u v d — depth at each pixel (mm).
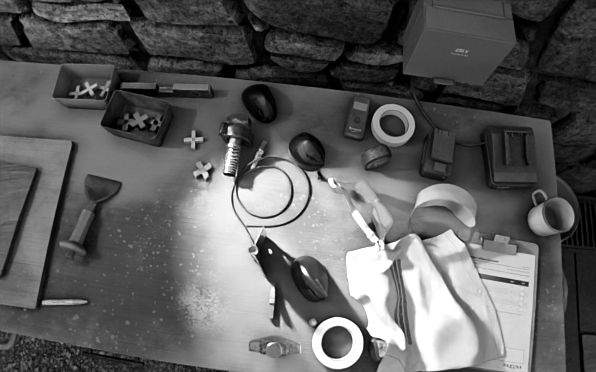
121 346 905
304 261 931
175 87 1061
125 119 1059
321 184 1036
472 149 1076
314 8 954
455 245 973
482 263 978
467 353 886
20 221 963
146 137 989
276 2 952
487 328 928
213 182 1031
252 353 910
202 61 1263
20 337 1630
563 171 1700
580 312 1715
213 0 961
